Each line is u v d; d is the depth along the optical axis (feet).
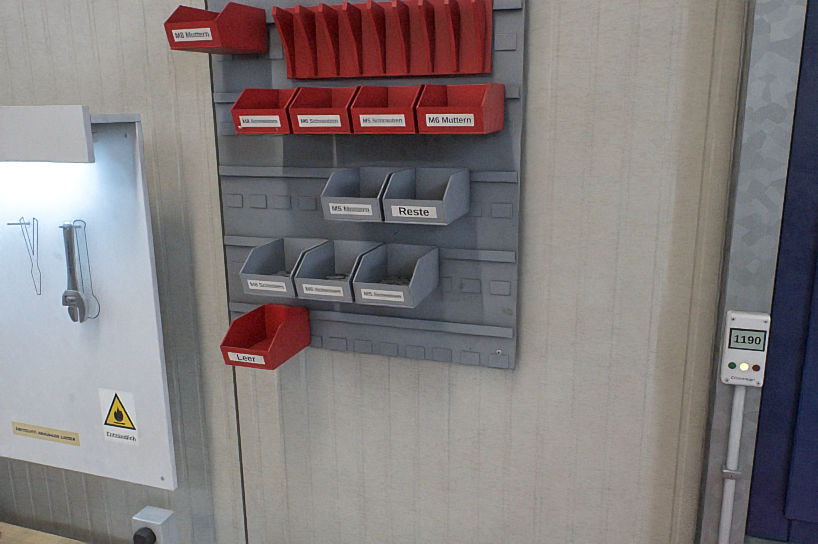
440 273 4.145
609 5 3.609
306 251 3.999
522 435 4.326
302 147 4.258
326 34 3.850
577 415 4.181
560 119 3.820
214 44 3.711
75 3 4.693
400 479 4.698
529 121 3.877
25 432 5.025
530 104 3.855
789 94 3.036
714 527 3.586
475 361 4.191
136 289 4.386
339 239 4.317
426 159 4.013
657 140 3.680
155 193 4.831
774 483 3.515
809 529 3.510
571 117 3.798
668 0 3.514
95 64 4.756
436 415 4.495
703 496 4.024
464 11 3.700
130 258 4.345
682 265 3.782
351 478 4.830
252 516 5.208
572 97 3.773
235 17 3.803
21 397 4.959
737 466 3.476
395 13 3.641
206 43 3.723
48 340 4.742
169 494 5.440
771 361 3.388
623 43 3.628
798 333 3.319
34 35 4.866
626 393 4.047
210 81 4.487
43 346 4.771
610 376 4.060
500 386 4.300
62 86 4.886
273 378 4.856
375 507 4.819
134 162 4.169
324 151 4.215
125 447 4.731
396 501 4.750
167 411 4.556
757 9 3.003
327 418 4.782
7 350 4.897
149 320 4.408
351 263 4.270
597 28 3.656
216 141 4.584
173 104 4.623
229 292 4.683
